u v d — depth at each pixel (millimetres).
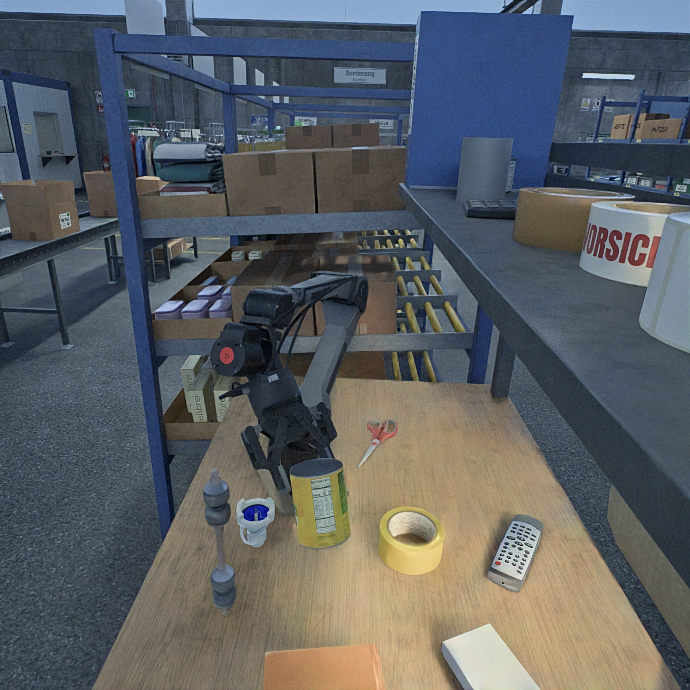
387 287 1558
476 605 764
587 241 408
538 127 1018
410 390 1414
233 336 701
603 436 198
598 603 774
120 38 1272
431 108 1011
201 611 739
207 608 744
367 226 1470
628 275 373
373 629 721
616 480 187
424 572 815
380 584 794
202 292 1848
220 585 695
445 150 1040
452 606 761
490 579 804
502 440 1191
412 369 2302
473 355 1574
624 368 231
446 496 996
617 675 669
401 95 2461
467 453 1136
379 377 1800
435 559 818
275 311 738
